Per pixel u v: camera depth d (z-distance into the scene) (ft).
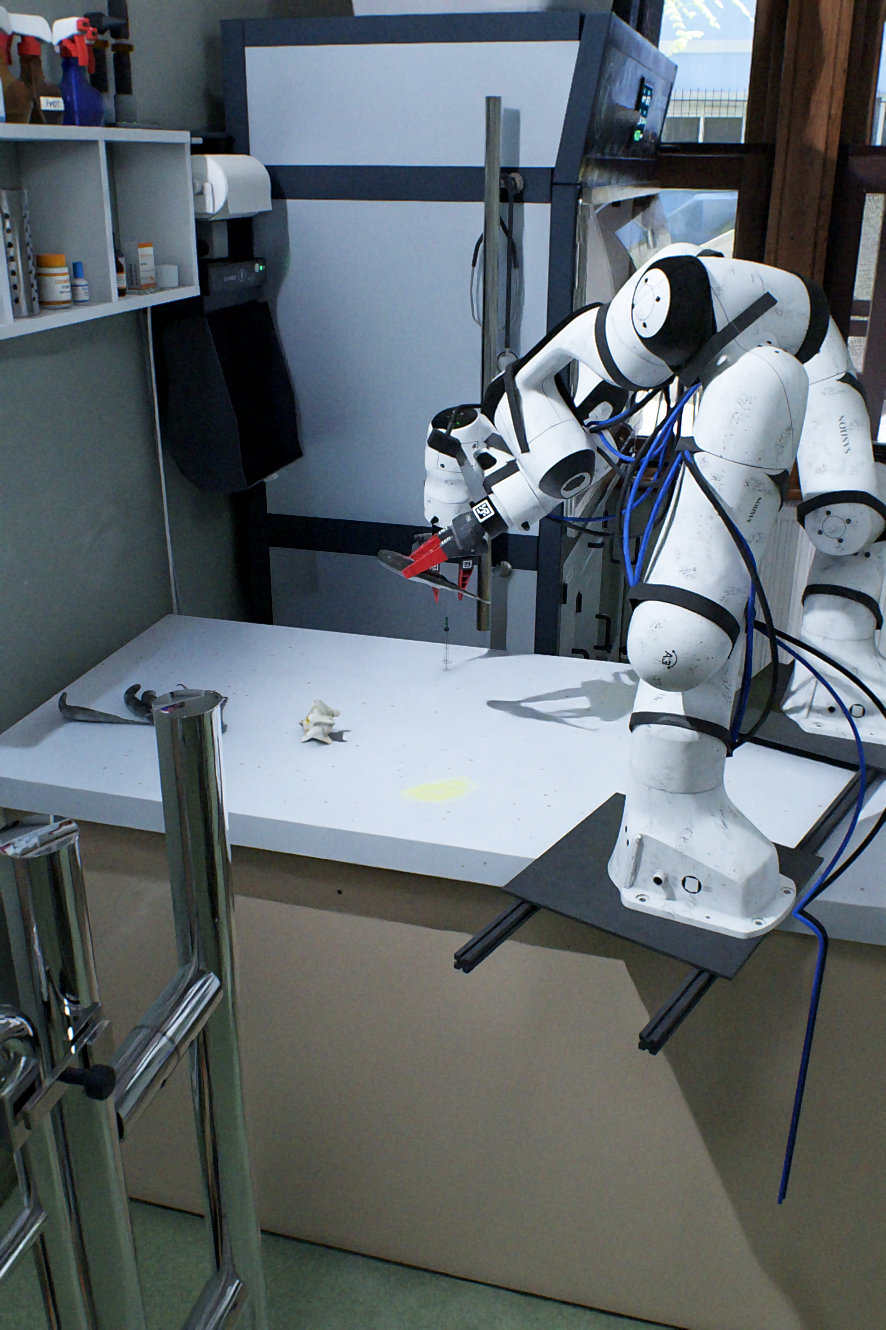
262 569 8.948
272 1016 5.945
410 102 7.441
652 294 3.941
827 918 4.812
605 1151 5.707
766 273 4.013
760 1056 5.268
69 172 5.999
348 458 8.448
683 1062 5.390
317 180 7.765
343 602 8.887
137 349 7.407
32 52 5.530
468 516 5.637
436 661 7.035
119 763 5.822
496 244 7.403
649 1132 5.593
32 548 6.568
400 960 5.597
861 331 11.683
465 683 6.743
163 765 3.469
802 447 5.689
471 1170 5.983
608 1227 5.887
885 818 4.371
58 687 6.974
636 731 4.508
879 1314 5.646
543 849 5.128
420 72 7.358
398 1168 6.112
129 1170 6.678
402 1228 6.272
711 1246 5.759
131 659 7.029
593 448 5.232
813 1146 5.376
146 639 7.321
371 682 6.746
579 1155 5.759
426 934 5.500
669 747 4.401
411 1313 6.132
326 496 8.602
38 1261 3.014
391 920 5.523
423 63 7.334
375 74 7.432
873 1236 5.479
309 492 8.626
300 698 6.540
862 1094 5.203
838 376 5.536
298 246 7.973
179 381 7.430
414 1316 6.116
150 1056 3.372
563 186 7.382
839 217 11.333
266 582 8.981
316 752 5.948
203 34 7.736
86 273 6.180
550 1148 5.791
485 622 8.370
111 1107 3.085
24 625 6.575
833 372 5.529
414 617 8.778
